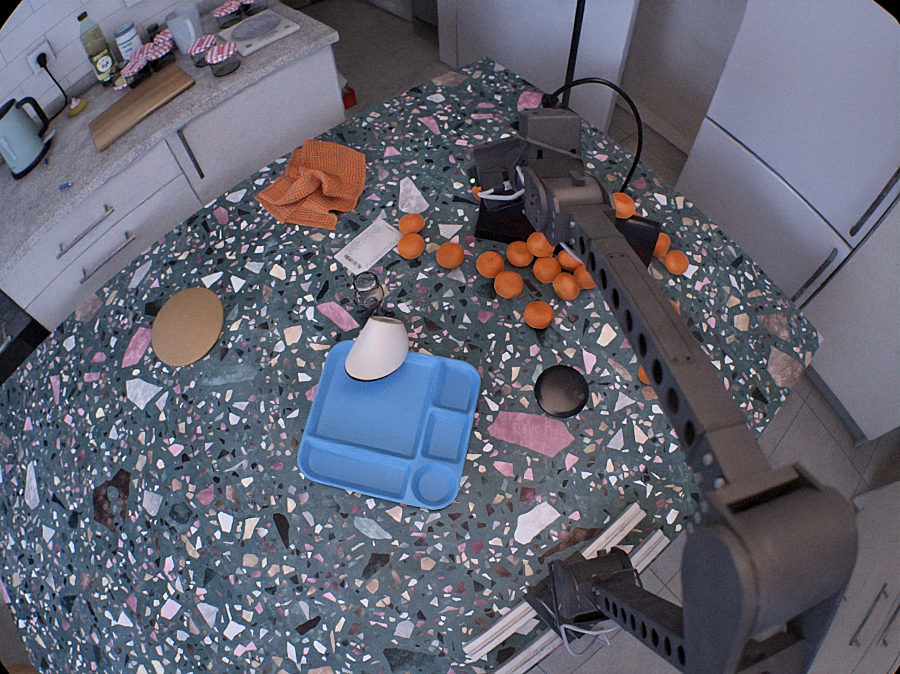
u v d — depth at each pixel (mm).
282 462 809
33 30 762
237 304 942
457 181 1062
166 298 955
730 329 900
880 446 1437
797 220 1155
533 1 1572
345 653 671
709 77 1676
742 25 893
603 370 870
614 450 809
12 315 910
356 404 849
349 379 868
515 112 1166
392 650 675
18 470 778
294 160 1104
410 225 959
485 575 728
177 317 921
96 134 930
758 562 172
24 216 851
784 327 901
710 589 196
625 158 1097
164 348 892
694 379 283
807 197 1076
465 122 1149
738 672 193
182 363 878
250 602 703
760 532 184
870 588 851
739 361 871
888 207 911
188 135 1025
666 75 1862
